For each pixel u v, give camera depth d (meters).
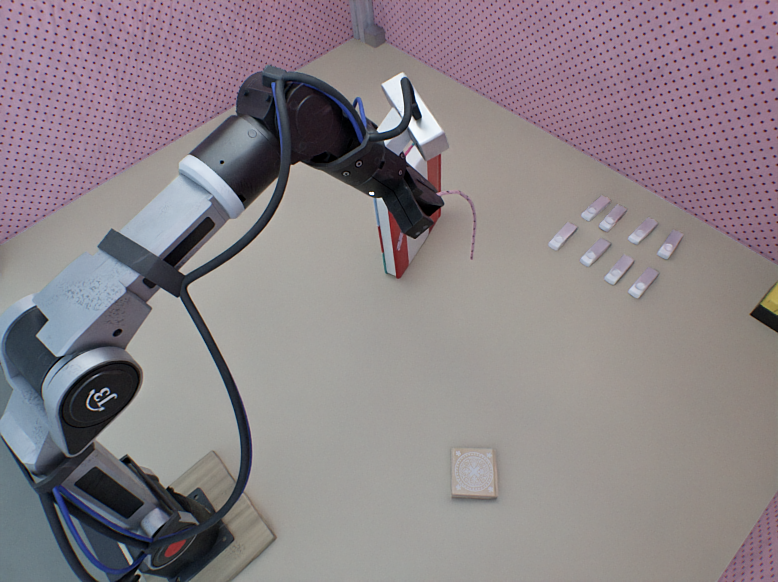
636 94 0.853
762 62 0.680
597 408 0.736
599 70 0.878
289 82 0.388
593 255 0.868
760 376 0.743
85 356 0.337
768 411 0.714
